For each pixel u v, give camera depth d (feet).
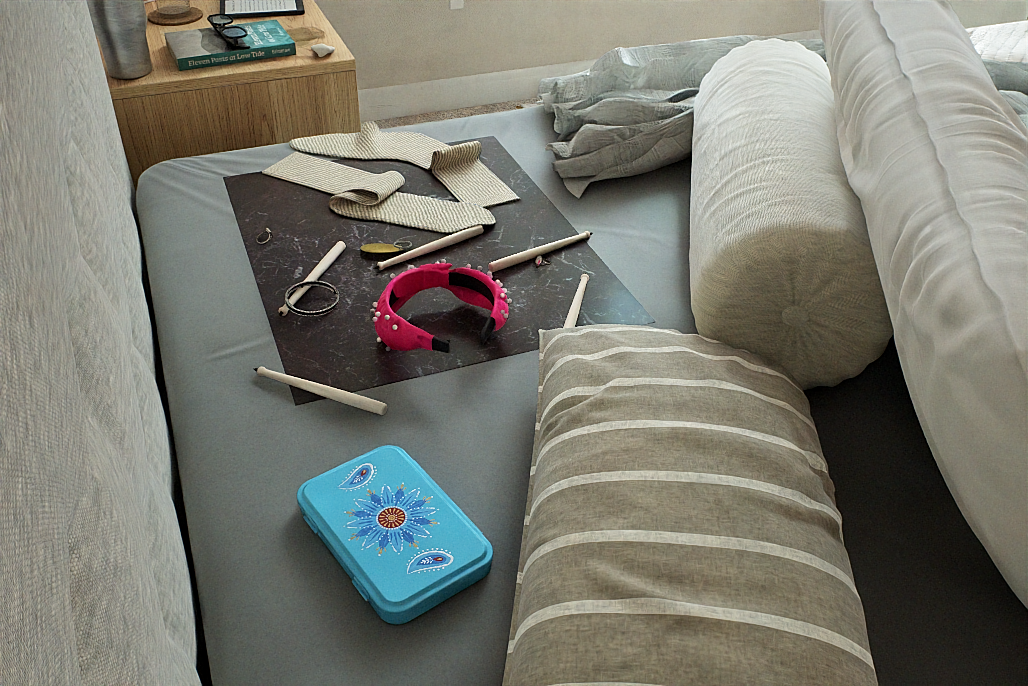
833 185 3.250
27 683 0.781
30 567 0.882
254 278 3.896
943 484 3.013
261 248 4.081
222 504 2.900
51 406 1.196
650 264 4.037
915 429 3.221
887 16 3.173
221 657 2.506
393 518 2.745
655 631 2.065
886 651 2.512
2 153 1.240
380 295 3.809
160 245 4.126
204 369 3.416
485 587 2.657
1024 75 4.985
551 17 8.901
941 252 2.059
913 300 2.164
